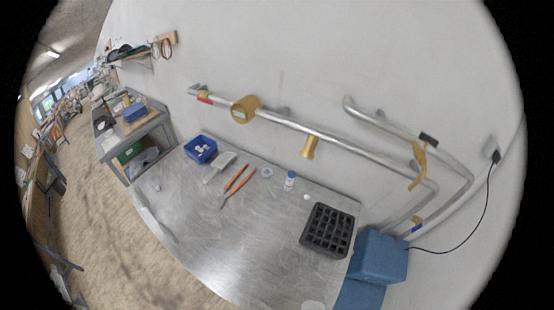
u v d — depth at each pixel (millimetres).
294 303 275
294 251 406
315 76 393
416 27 169
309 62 377
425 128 286
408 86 266
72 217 634
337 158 514
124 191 1245
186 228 422
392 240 475
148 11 496
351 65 325
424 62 206
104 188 1171
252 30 389
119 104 1059
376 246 467
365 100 357
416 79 243
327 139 395
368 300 363
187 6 407
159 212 441
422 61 208
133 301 430
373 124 305
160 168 596
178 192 522
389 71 278
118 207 1074
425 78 225
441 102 222
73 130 1909
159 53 624
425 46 181
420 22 153
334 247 398
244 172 639
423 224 345
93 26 808
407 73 251
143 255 819
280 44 382
